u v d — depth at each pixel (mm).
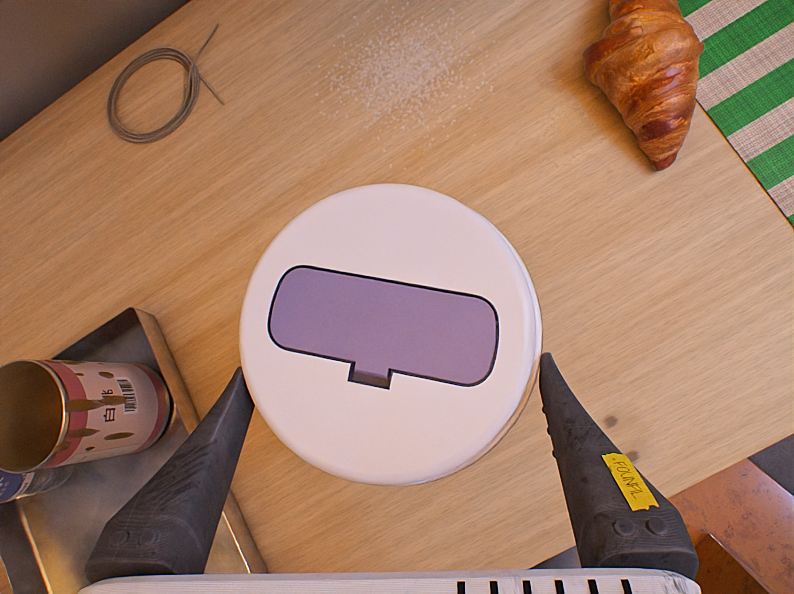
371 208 198
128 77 551
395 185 198
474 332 187
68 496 509
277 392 196
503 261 188
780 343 391
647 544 134
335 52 501
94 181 546
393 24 491
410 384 189
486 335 186
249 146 510
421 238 194
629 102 404
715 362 399
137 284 520
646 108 396
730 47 421
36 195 561
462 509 428
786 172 402
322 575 130
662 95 388
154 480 163
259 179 503
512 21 466
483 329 187
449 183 462
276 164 501
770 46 414
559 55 453
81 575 496
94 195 544
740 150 411
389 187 198
